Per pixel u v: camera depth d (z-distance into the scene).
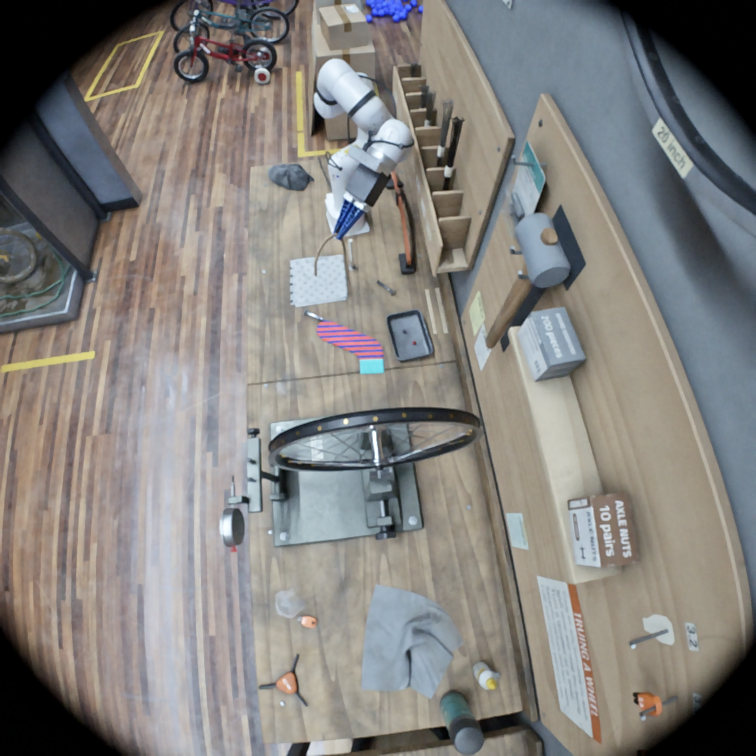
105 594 1.698
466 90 0.795
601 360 0.473
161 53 3.344
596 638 0.530
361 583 0.972
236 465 1.929
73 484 1.881
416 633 0.907
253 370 1.178
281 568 0.983
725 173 0.206
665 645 0.379
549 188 0.536
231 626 1.668
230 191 2.585
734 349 0.297
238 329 2.200
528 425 0.722
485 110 0.714
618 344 0.436
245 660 1.618
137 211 2.535
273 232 1.367
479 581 0.974
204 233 2.452
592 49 0.395
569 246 0.509
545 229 0.499
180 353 2.146
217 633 1.656
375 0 3.475
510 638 0.924
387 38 3.332
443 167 1.048
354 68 2.291
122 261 2.380
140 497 1.866
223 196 2.569
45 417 2.007
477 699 0.874
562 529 0.479
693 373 0.347
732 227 0.279
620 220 0.421
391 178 1.444
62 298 2.244
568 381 0.548
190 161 2.706
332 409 1.135
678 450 0.357
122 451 1.947
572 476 0.501
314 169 1.481
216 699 1.554
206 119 2.887
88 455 1.936
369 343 1.207
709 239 0.305
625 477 0.447
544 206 0.559
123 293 2.292
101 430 1.985
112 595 1.698
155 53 3.354
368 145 0.858
